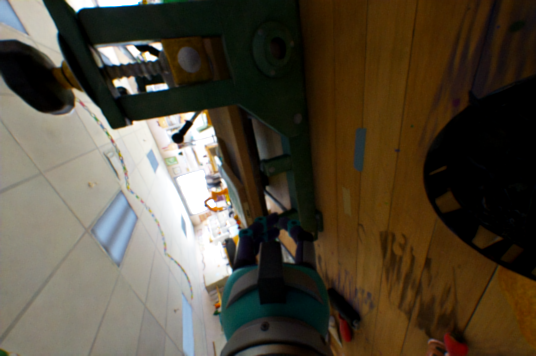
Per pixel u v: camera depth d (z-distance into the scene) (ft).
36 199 4.579
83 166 6.901
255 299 0.348
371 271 1.199
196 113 2.210
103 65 0.730
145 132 19.137
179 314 10.808
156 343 7.452
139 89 1.709
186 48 0.753
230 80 0.892
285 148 1.275
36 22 7.239
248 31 0.855
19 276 3.642
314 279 0.411
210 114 1.809
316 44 0.993
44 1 0.568
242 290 0.362
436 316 0.879
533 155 0.202
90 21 0.649
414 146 0.721
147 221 11.095
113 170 9.111
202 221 28.187
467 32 0.505
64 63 0.649
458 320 0.790
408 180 0.786
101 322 5.170
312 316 0.337
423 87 0.634
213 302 16.736
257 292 0.359
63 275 4.562
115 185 8.804
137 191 11.230
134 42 0.721
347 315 1.526
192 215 27.196
